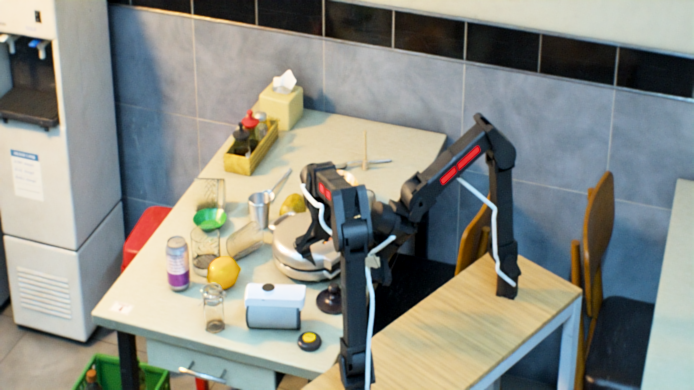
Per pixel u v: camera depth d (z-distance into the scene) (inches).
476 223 139.92
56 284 174.02
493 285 132.98
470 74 157.54
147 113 176.94
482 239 140.86
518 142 158.80
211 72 170.67
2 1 158.99
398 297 153.48
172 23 169.85
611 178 149.22
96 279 177.31
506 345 124.59
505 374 172.76
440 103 160.52
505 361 123.97
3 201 171.81
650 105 150.84
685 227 143.77
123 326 129.23
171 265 131.64
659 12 146.44
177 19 169.33
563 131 156.09
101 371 166.64
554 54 152.65
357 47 161.58
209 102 172.62
